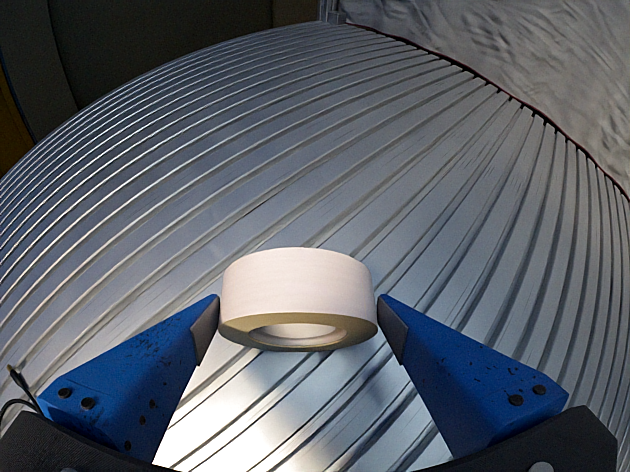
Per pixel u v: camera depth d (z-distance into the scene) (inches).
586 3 7.22
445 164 11.64
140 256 8.47
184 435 5.29
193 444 5.19
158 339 3.27
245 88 14.42
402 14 21.22
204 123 12.23
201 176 10.23
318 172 10.55
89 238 8.54
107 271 7.63
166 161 10.64
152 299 7.32
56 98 25.66
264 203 9.56
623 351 6.27
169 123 12.30
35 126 24.74
